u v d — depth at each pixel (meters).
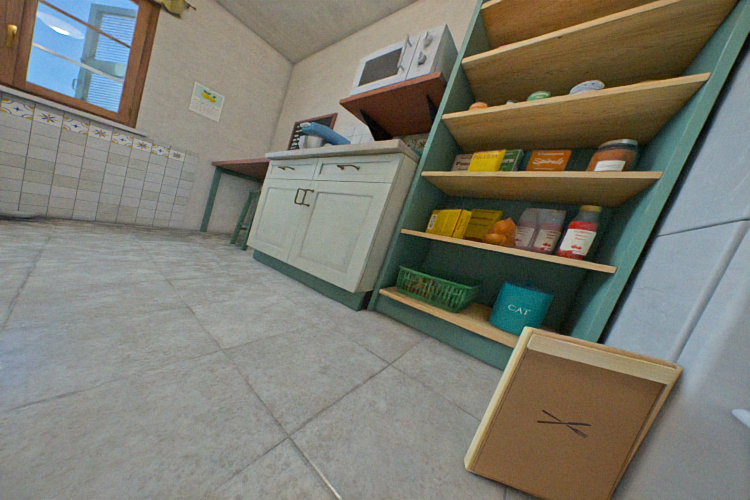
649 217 0.517
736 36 0.474
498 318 0.744
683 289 0.357
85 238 1.192
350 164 0.892
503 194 0.927
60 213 1.523
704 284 0.320
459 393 0.536
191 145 1.918
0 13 1.186
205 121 1.935
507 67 0.816
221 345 0.540
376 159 0.865
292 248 1.125
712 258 0.326
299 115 2.132
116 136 1.594
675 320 0.345
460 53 0.839
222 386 0.423
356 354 0.613
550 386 0.322
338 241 0.939
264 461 0.312
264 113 2.255
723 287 0.287
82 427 0.310
